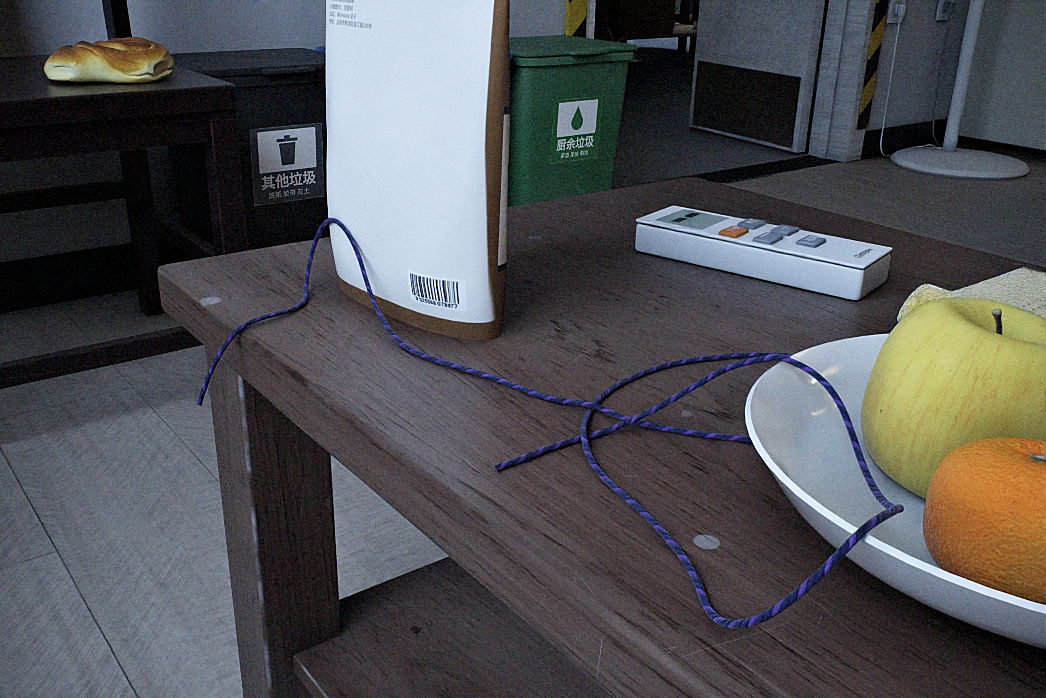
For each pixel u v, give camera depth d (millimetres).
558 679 692
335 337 529
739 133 3343
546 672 699
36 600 985
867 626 313
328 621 720
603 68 2010
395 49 509
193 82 1275
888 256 623
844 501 357
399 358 505
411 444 419
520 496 382
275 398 512
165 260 1860
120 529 1104
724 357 510
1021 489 293
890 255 691
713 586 331
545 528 362
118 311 1736
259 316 543
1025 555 290
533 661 709
